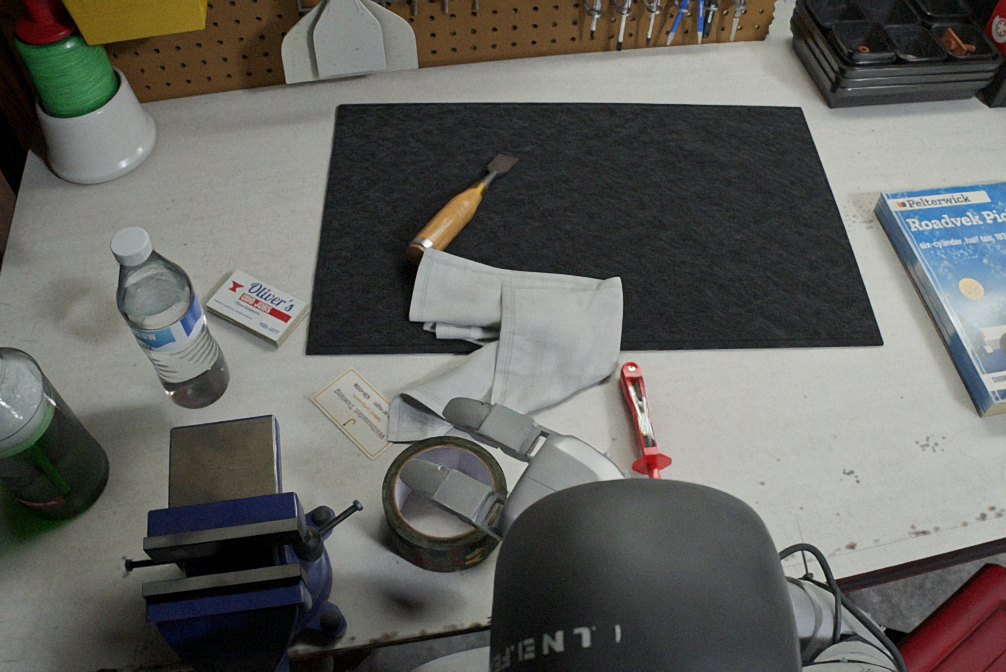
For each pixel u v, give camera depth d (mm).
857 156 999
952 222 901
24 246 882
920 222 899
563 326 806
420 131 991
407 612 673
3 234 879
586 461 567
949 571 1623
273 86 1040
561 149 980
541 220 915
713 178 961
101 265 869
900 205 912
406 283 860
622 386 791
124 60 964
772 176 967
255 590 547
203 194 931
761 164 977
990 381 780
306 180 946
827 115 1041
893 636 1440
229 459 606
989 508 736
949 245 881
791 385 808
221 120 1002
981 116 1057
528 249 891
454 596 682
